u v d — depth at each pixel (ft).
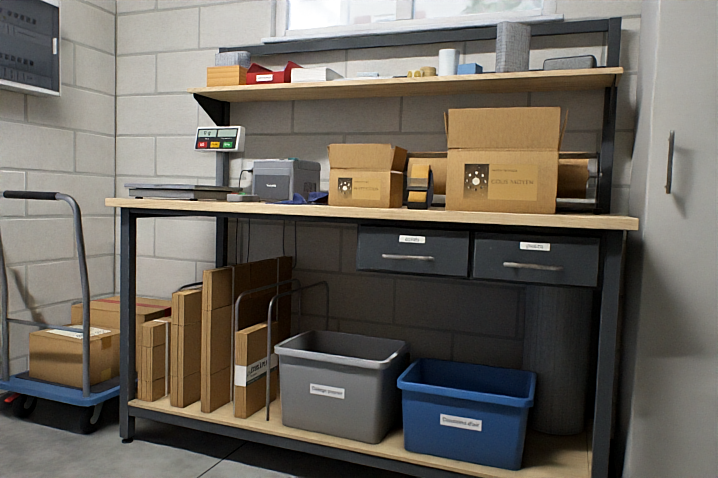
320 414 5.984
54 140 8.267
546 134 4.994
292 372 6.062
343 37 7.780
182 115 8.856
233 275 6.749
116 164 9.375
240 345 6.298
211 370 6.434
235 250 8.628
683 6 4.925
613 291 4.773
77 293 8.801
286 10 8.307
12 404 7.818
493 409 5.304
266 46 8.029
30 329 8.060
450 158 5.301
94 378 7.267
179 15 8.786
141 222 9.248
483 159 5.199
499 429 5.306
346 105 7.861
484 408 5.332
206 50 8.642
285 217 5.874
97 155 9.024
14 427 7.153
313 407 6.007
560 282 4.878
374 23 7.806
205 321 6.395
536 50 6.931
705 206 4.940
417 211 5.215
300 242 8.226
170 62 8.887
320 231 8.102
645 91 5.652
